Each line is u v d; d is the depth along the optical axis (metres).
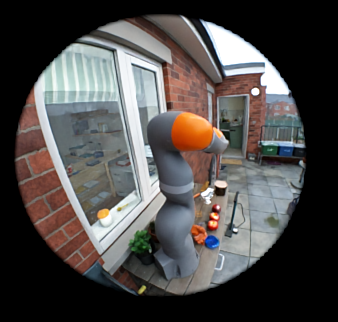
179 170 0.434
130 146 0.837
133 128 0.813
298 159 3.101
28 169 0.330
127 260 0.710
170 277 0.589
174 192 0.445
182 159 0.471
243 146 4.075
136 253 0.676
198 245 0.768
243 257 1.268
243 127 4.388
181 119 0.351
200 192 1.304
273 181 2.572
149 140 0.449
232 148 5.026
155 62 0.966
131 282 0.791
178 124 0.350
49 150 0.423
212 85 3.198
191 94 1.650
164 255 0.601
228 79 3.394
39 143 0.357
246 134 3.751
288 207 1.676
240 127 4.701
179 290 0.521
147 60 0.875
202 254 0.706
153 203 1.042
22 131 0.306
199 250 0.734
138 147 0.869
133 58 0.757
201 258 0.683
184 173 0.435
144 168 0.950
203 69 2.151
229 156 4.268
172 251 0.538
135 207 0.921
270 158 3.544
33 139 0.340
